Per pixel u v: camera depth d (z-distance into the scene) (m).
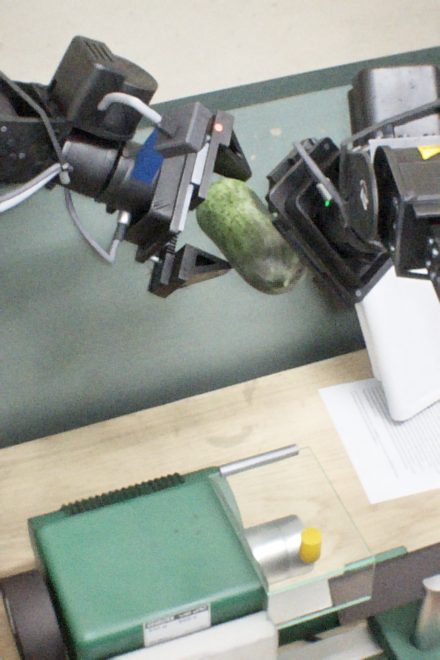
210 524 0.997
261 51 1.209
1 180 1.017
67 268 1.291
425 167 0.780
